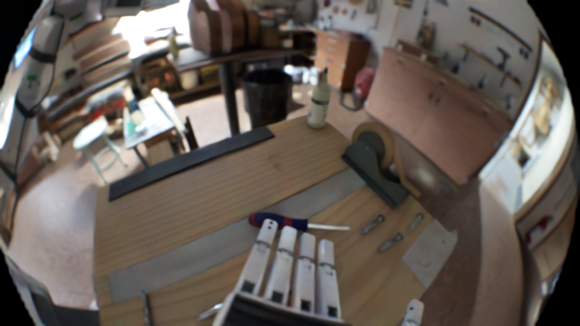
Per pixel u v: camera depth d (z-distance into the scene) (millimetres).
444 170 1471
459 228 1125
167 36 1607
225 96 1388
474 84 1243
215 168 407
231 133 1678
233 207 342
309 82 2809
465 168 1258
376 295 239
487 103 891
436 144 1476
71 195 1106
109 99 1473
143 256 256
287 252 147
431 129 1474
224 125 1875
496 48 816
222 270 261
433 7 1201
